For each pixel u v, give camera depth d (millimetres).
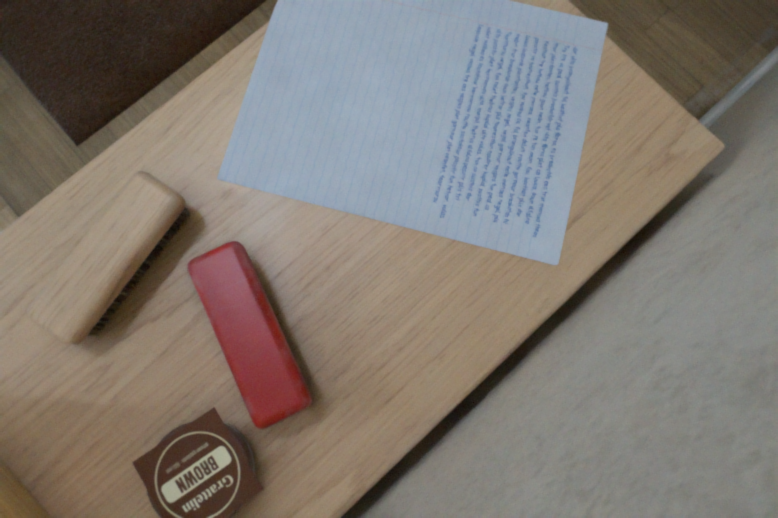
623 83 432
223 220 410
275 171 417
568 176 416
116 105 909
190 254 405
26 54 927
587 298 433
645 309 286
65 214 411
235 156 419
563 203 412
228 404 385
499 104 427
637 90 431
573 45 437
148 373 389
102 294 361
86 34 935
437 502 284
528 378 360
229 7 944
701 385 171
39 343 393
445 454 361
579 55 435
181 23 939
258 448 379
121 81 918
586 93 429
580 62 434
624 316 306
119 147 421
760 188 310
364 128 423
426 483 336
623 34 948
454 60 434
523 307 398
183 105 427
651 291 306
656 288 303
